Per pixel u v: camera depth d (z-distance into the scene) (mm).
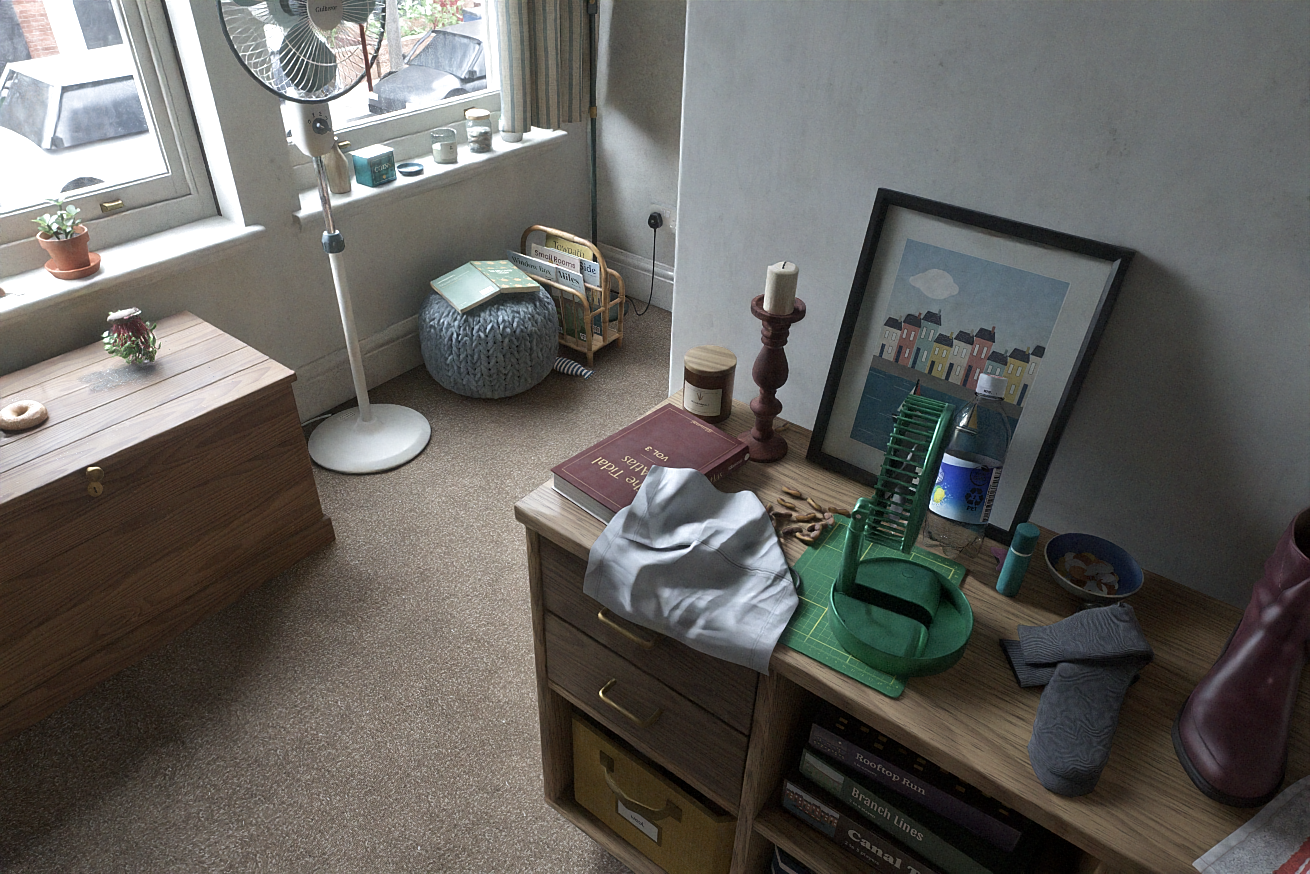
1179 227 914
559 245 3026
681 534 1072
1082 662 916
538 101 2754
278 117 2249
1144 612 1014
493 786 1666
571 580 1158
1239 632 899
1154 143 894
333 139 2081
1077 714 873
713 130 1210
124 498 1736
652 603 1029
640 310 3315
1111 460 1070
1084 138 932
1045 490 1142
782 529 1107
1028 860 973
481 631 1983
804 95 1105
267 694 1826
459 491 2394
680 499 1121
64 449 1676
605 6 2914
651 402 2789
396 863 1539
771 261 1247
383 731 1760
